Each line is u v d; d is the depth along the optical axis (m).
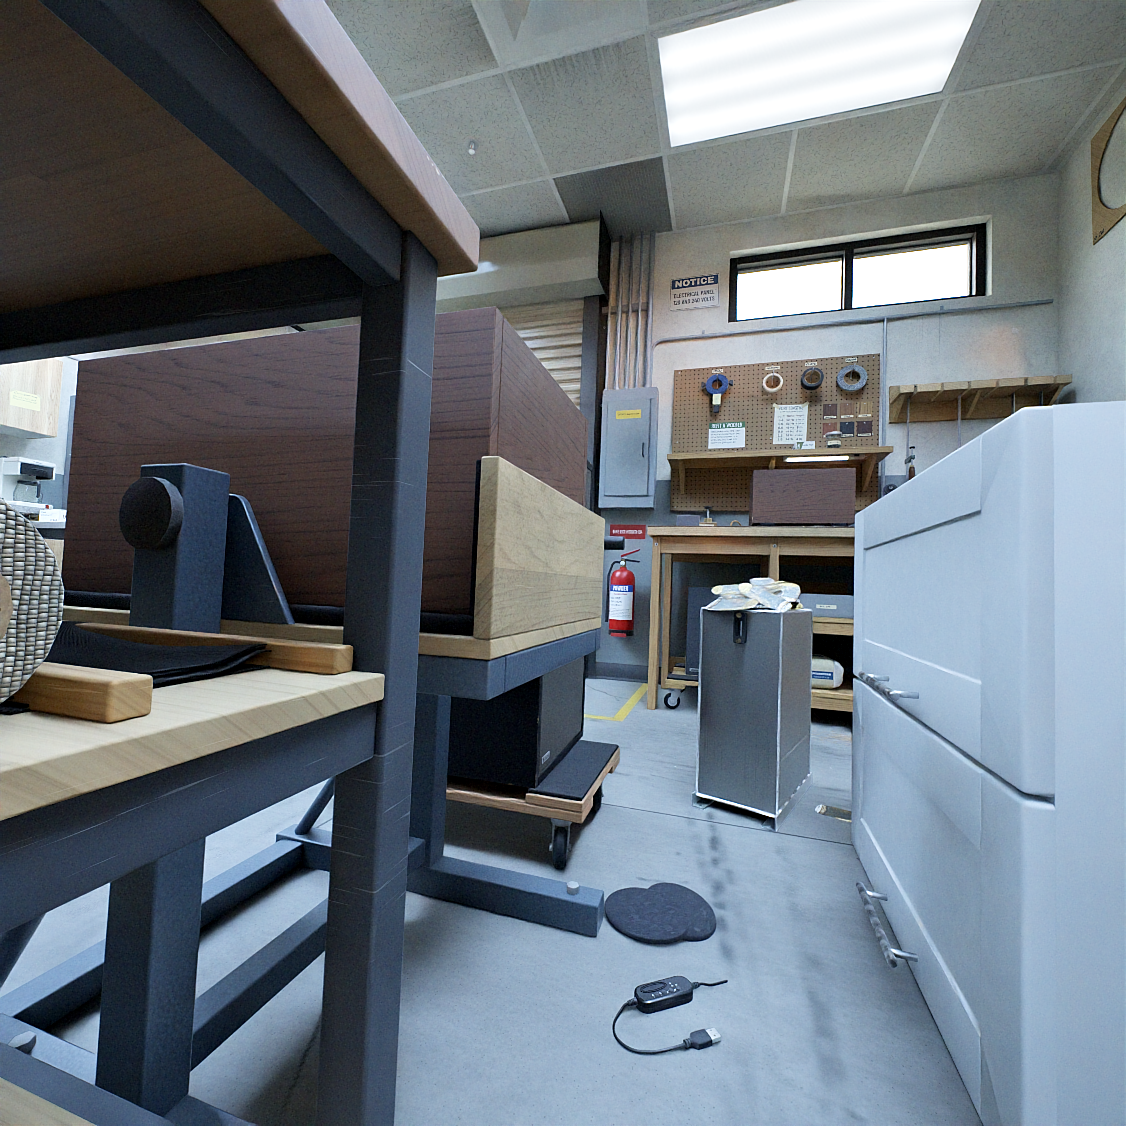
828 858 1.129
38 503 3.347
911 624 0.844
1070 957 0.484
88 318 0.424
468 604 0.499
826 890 1.007
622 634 2.996
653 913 0.888
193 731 0.200
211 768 0.213
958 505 0.659
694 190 2.864
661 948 0.826
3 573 0.171
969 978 0.616
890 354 2.827
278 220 0.326
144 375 0.646
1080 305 2.450
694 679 2.413
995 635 0.558
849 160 2.624
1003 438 0.550
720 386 3.055
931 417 2.736
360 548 0.325
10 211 0.327
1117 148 2.239
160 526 0.485
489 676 0.454
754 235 3.070
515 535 0.501
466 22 2.048
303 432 0.568
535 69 2.231
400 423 0.322
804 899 0.974
